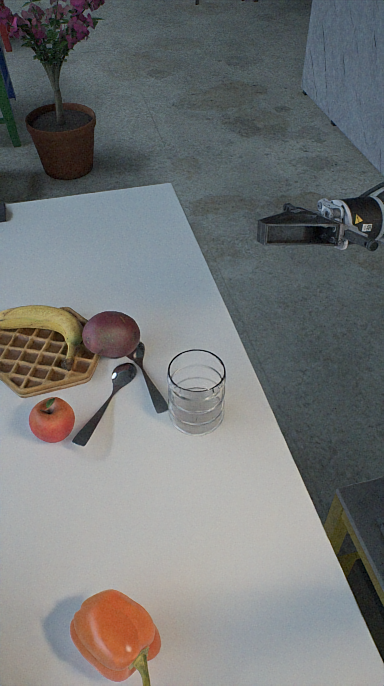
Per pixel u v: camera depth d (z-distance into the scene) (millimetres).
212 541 695
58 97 2629
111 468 768
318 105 3310
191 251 1106
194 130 3177
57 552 686
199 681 590
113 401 848
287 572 669
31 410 774
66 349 906
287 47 4090
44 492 743
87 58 3948
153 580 663
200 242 2439
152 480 755
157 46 4111
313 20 3192
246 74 3741
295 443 1721
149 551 687
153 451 786
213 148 3029
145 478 757
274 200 2671
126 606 578
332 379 1899
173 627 627
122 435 805
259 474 761
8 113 2924
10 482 753
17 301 1005
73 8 2355
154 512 722
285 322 2091
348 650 610
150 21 4504
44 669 598
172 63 3880
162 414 831
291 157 2959
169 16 4591
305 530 705
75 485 750
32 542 695
